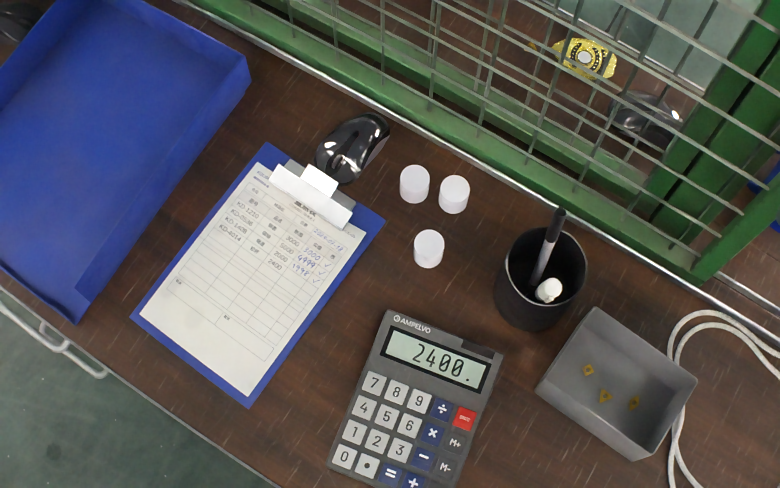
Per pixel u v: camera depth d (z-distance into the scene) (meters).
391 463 0.833
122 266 0.910
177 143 0.891
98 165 0.942
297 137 0.963
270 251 0.914
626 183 0.910
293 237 0.920
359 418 0.846
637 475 0.844
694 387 0.804
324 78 0.975
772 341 0.885
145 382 0.869
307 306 0.895
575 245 0.829
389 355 0.862
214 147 0.958
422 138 0.964
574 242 0.826
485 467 0.846
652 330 0.895
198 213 0.931
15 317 0.984
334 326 0.892
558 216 0.783
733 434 0.857
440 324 0.895
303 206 0.932
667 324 0.897
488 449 0.853
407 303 0.902
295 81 0.986
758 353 0.881
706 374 0.879
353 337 0.889
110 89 0.974
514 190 0.945
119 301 0.897
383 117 0.972
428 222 0.931
